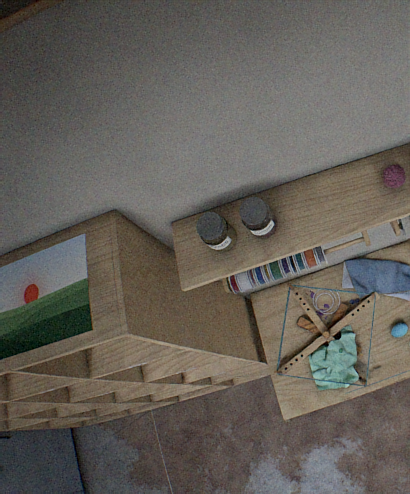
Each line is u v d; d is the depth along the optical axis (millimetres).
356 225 1133
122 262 923
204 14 608
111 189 890
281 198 1158
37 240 921
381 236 1887
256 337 1922
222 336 1471
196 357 1483
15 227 838
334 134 1057
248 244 1107
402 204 1157
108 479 2192
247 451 2332
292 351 1858
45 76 558
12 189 730
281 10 664
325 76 854
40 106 601
